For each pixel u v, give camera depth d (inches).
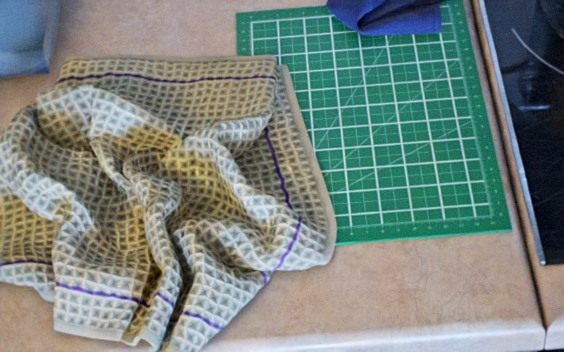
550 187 38.91
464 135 40.90
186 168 40.24
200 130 39.75
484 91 42.44
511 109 41.41
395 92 42.56
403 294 36.74
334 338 35.93
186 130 42.00
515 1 45.21
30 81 44.55
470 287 36.73
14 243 38.93
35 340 36.61
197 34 45.63
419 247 37.92
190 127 42.10
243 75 43.11
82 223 37.63
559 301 36.13
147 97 43.17
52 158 40.26
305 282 37.33
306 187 39.68
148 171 40.71
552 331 35.78
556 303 36.10
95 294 36.44
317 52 44.29
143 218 39.35
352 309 36.50
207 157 39.81
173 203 37.94
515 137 40.51
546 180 39.12
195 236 36.62
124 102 40.65
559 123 40.80
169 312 35.51
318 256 37.43
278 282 37.41
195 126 42.08
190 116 42.48
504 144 41.09
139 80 43.67
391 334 35.88
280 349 35.99
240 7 46.51
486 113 41.52
